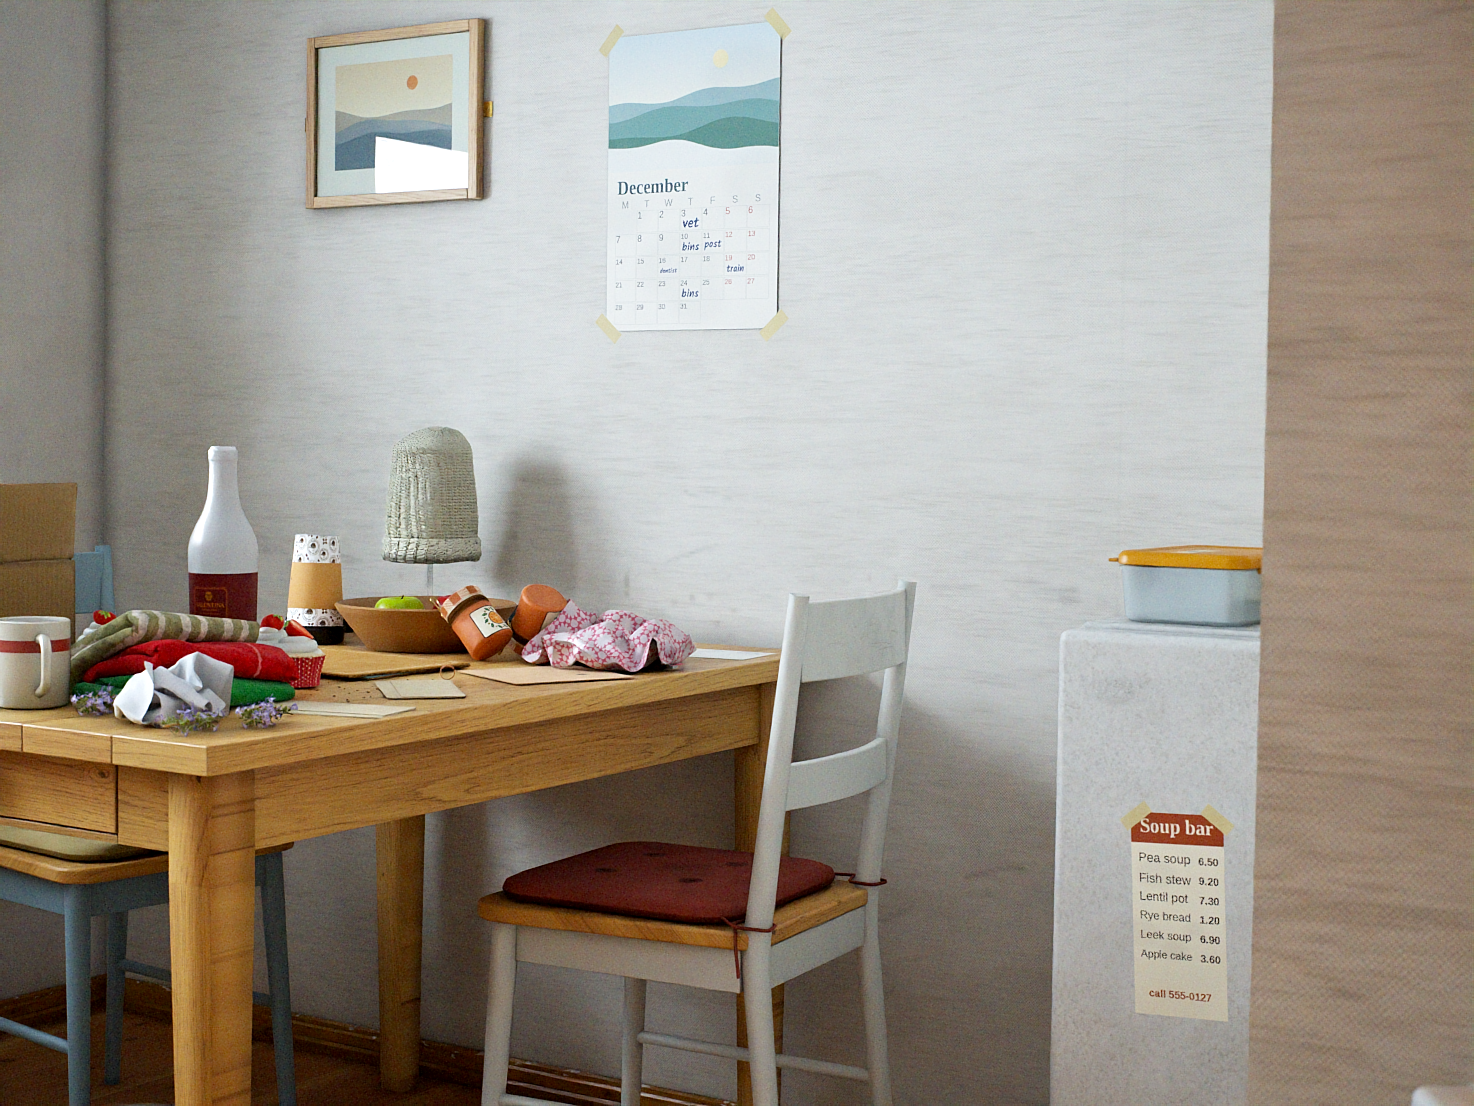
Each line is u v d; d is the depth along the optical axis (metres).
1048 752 2.979
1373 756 1.090
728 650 3.130
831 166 3.125
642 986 3.085
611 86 3.318
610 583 3.354
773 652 3.116
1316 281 1.097
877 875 2.891
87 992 2.970
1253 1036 1.128
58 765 2.316
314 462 3.665
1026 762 2.997
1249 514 2.819
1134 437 2.898
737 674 2.935
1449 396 1.065
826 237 3.134
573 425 3.380
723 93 3.213
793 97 3.154
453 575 3.516
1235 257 2.817
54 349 3.828
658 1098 3.327
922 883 3.088
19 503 2.596
